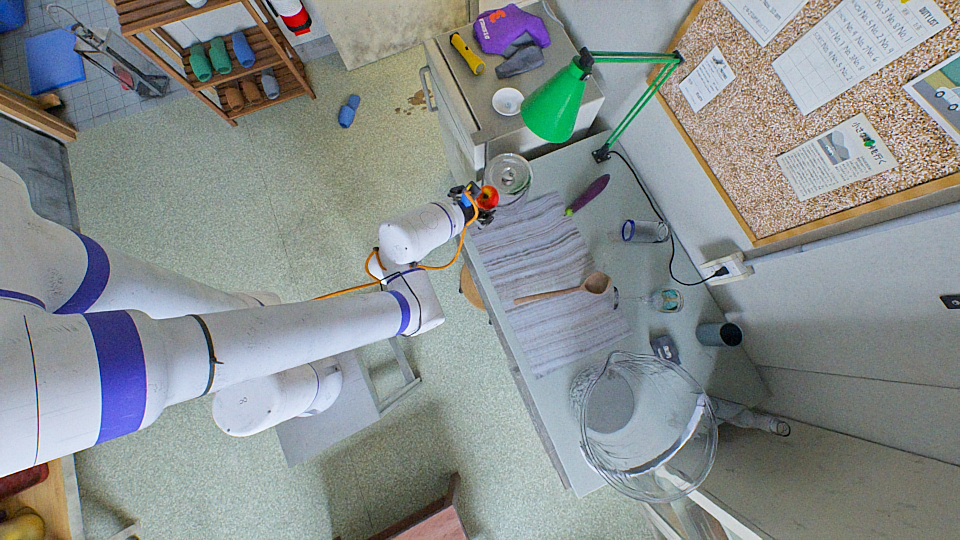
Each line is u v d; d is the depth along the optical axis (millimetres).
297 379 774
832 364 742
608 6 937
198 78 1648
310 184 1858
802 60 560
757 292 854
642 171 1089
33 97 1854
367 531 1465
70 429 248
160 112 1955
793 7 544
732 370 957
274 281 1725
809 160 611
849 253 622
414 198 1846
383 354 1645
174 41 1647
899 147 494
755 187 732
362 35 1870
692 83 770
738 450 885
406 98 2000
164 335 311
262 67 1688
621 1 886
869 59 485
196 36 1689
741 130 709
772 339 870
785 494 691
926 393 597
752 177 729
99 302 349
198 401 1582
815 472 711
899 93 472
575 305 993
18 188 289
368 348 1651
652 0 797
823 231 649
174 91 1990
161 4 1370
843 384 737
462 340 1666
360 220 1811
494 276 1011
